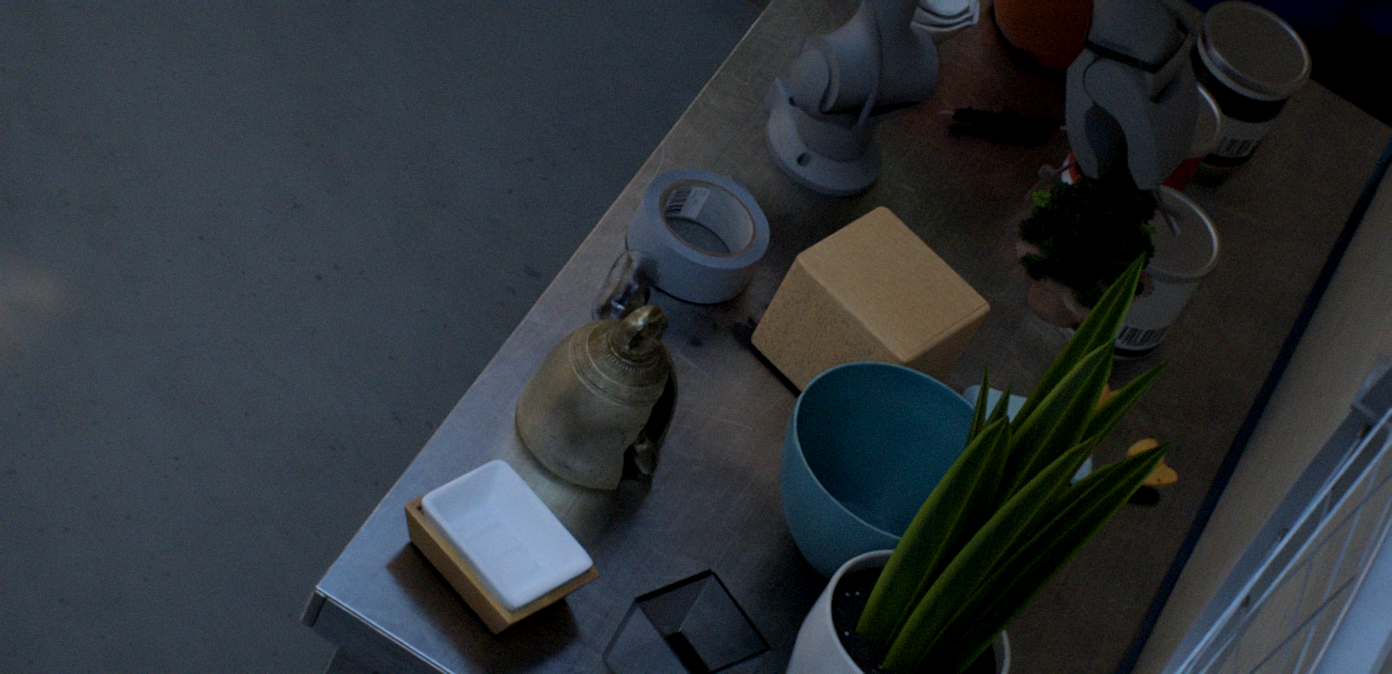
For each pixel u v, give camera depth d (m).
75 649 3.742
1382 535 1.490
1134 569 3.093
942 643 2.736
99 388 3.973
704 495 2.975
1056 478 2.554
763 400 3.068
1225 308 3.349
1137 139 2.969
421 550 2.828
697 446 3.007
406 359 4.157
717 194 3.151
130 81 4.286
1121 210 3.046
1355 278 3.215
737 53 3.340
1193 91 3.006
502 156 4.424
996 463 2.602
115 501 3.882
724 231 3.168
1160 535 3.130
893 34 3.178
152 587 3.827
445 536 2.797
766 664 2.883
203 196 4.209
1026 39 3.465
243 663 3.805
